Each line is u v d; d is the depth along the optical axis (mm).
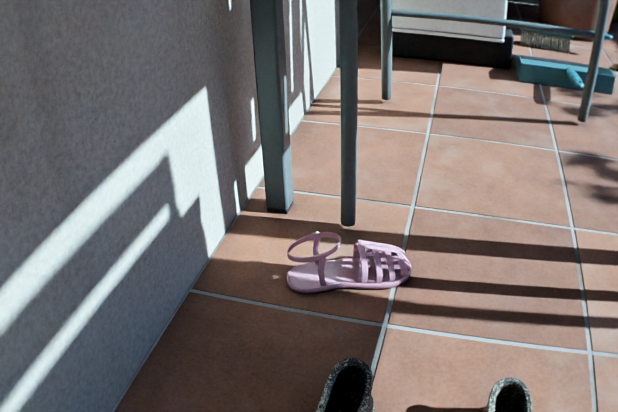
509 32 1283
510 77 1265
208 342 629
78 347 485
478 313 641
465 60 1336
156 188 598
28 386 417
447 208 825
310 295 687
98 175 490
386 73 1097
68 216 454
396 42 1368
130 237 558
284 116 755
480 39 1218
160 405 555
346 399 548
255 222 820
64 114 430
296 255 753
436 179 894
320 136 1035
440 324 632
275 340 628
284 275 720
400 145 993
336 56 1330
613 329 594
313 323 647
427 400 544
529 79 1231
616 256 704
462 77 1265
